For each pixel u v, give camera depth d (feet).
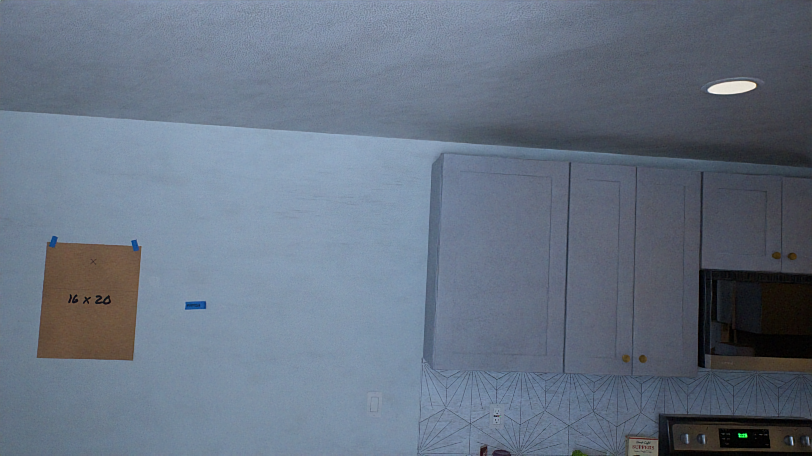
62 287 8.432
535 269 8.108
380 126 8.346
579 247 8.172
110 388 8.430
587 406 9.143
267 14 4.694
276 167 8.864
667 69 5.494
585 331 8.132
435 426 8.876
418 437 8.838
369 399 8.791
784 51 4.931
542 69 5.661
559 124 7.737
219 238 8.714
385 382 8.850
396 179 9.048
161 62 6.007
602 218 8.254
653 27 4.583
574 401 9.126
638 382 9.254
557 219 8.161
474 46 5.158
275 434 8.636
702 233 8.382
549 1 4.229
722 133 7.791
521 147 9.291
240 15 4.740
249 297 8.710
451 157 8.053
